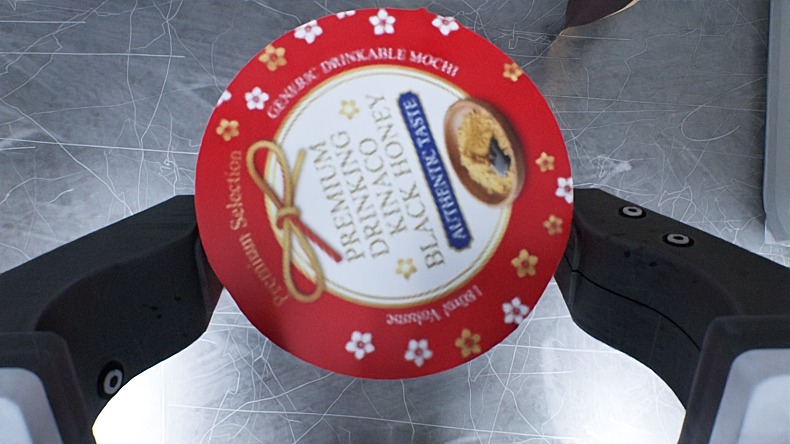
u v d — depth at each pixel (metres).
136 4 0.232
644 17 0.253
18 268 0.100
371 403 0.218
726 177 0.246
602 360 0.229
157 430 0.210
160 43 0.231
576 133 0.242
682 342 0.105
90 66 0.226
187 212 0.122
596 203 0.125
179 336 0.116
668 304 0.106
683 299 0.103
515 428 0.222
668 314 0.107
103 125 0.224
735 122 0.250
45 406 0.063
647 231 0.112
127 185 0.221
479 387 0.223
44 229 0.216
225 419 0.212
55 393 0.065
